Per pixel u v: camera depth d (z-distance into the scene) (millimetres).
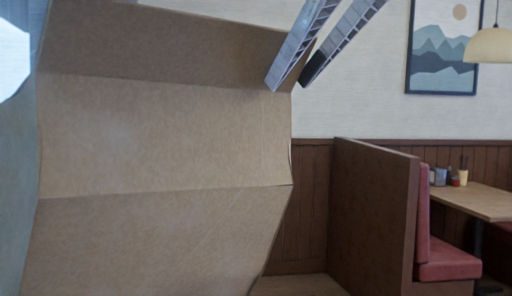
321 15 371
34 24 685
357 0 400
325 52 426
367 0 395
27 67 3282
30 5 681
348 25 408
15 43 3248
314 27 378
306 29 375
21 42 3255
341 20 412
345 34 411
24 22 729
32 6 682
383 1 405
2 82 3258
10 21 724
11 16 724
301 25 377
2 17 721
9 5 722
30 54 689
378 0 407
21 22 728
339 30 414
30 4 681
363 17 403
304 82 441
